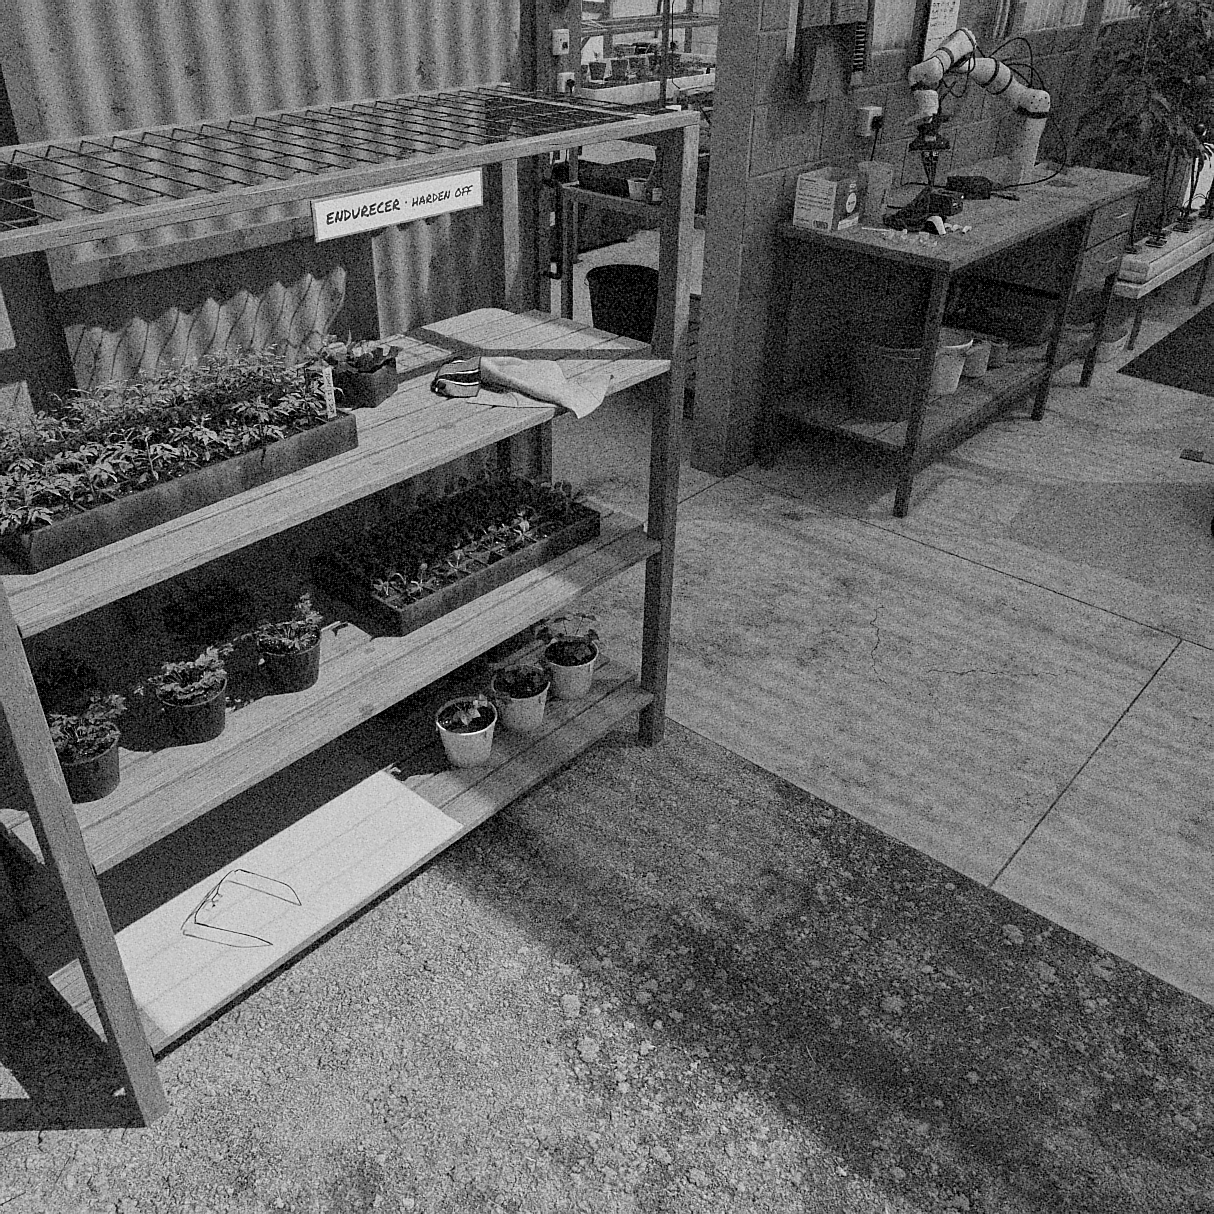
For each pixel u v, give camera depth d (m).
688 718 2.769
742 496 3.804
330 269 2.315
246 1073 1.912
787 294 3.649
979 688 2.897
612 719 2.502
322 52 2.128
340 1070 1.921
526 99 2.167
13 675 1.357
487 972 2.104
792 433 4.183
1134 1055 1.974
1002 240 3.434
